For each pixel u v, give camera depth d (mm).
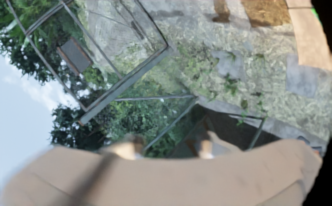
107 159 67
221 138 2477
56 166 62
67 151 80
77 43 1599
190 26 1345
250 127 1363
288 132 599
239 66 1068
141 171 56
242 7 594
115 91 1884
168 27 1710
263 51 668
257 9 469
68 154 76
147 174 53
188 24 1346
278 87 653
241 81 1166
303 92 311
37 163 62
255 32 640
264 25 503
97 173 52
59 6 1356
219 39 1104
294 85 423
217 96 1809
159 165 58
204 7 959
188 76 2221
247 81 1071
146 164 60
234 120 1695
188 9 1156
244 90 1189
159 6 1489
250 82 1033
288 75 471
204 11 1000
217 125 2334
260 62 768
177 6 1249
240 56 976
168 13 1473
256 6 458
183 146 2337
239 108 1440
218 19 928
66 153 77
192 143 2384
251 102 1157
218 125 2295
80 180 51
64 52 1568
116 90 1886
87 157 72
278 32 399
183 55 1920
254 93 1044
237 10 663
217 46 1201
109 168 61
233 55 1040
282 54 463
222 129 2226
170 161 60
